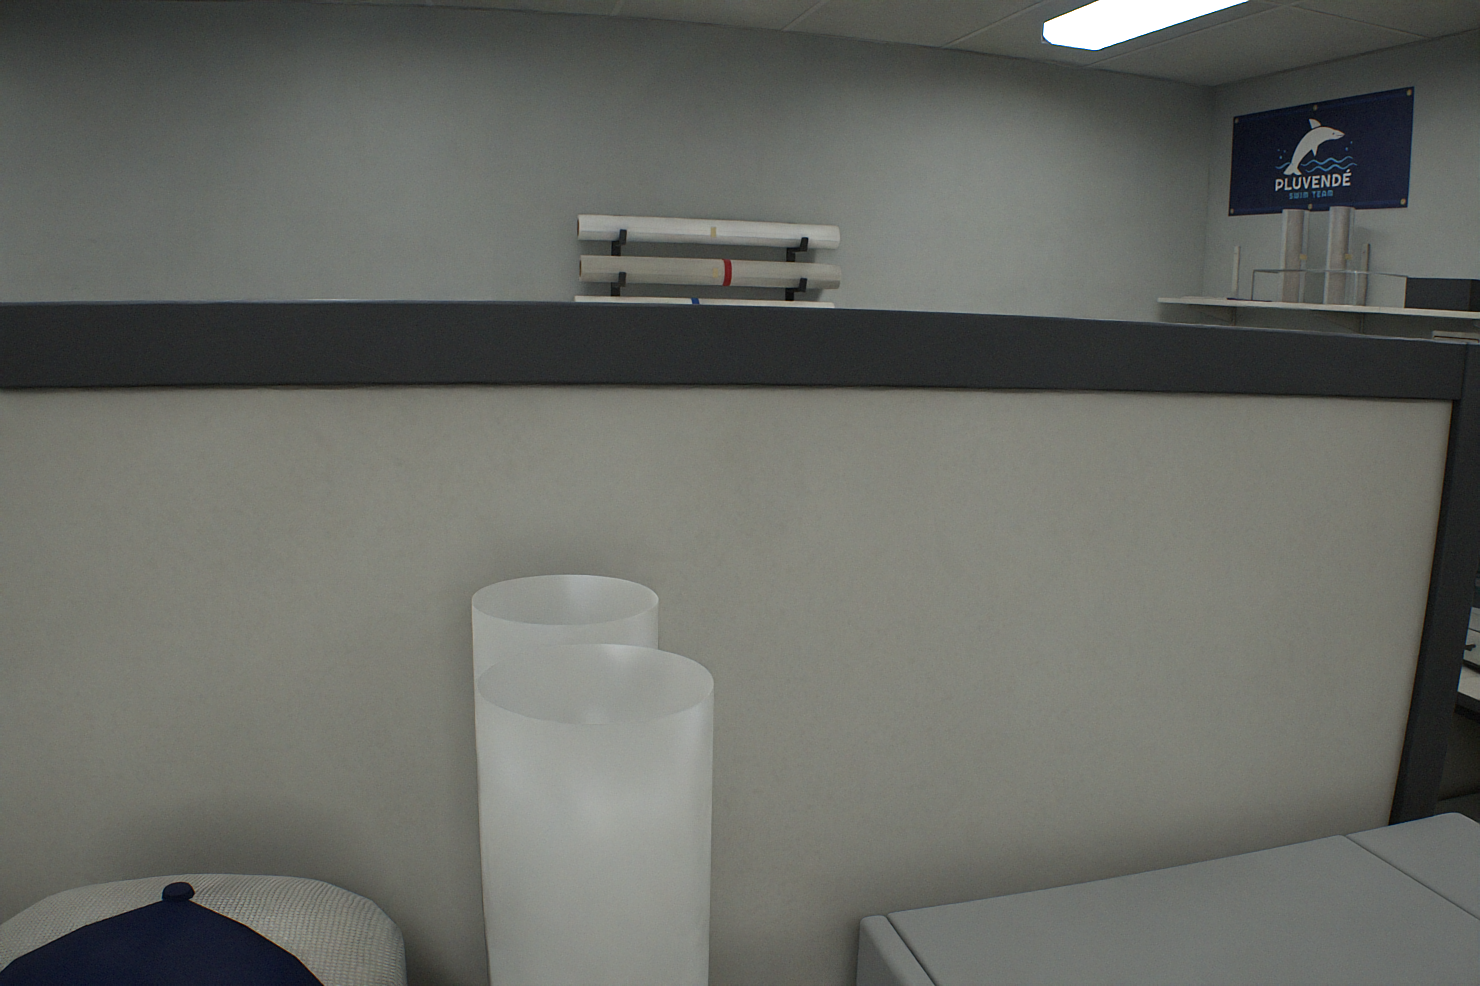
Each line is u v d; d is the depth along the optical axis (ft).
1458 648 2.424
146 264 11.203
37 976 1.214
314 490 1.730
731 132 12.622
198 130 11.104
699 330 1.826
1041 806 2.204
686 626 1.935
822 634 2.006
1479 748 9.056
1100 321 2.020
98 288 11.108
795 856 2.074
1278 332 2.132
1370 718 2.419
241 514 1.706
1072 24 10.931
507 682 1.359
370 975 1.382
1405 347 2.230
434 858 1.889
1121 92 13.818
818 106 12.830
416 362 1.716
